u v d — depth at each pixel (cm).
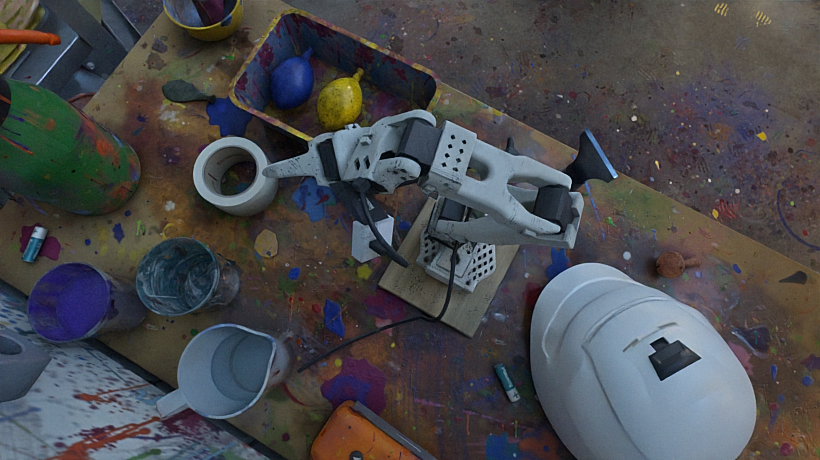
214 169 55.8
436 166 30.5
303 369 52.5
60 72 59.9
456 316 53.1
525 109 155.3
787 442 51.8
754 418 40.0
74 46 59.9
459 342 54.0
